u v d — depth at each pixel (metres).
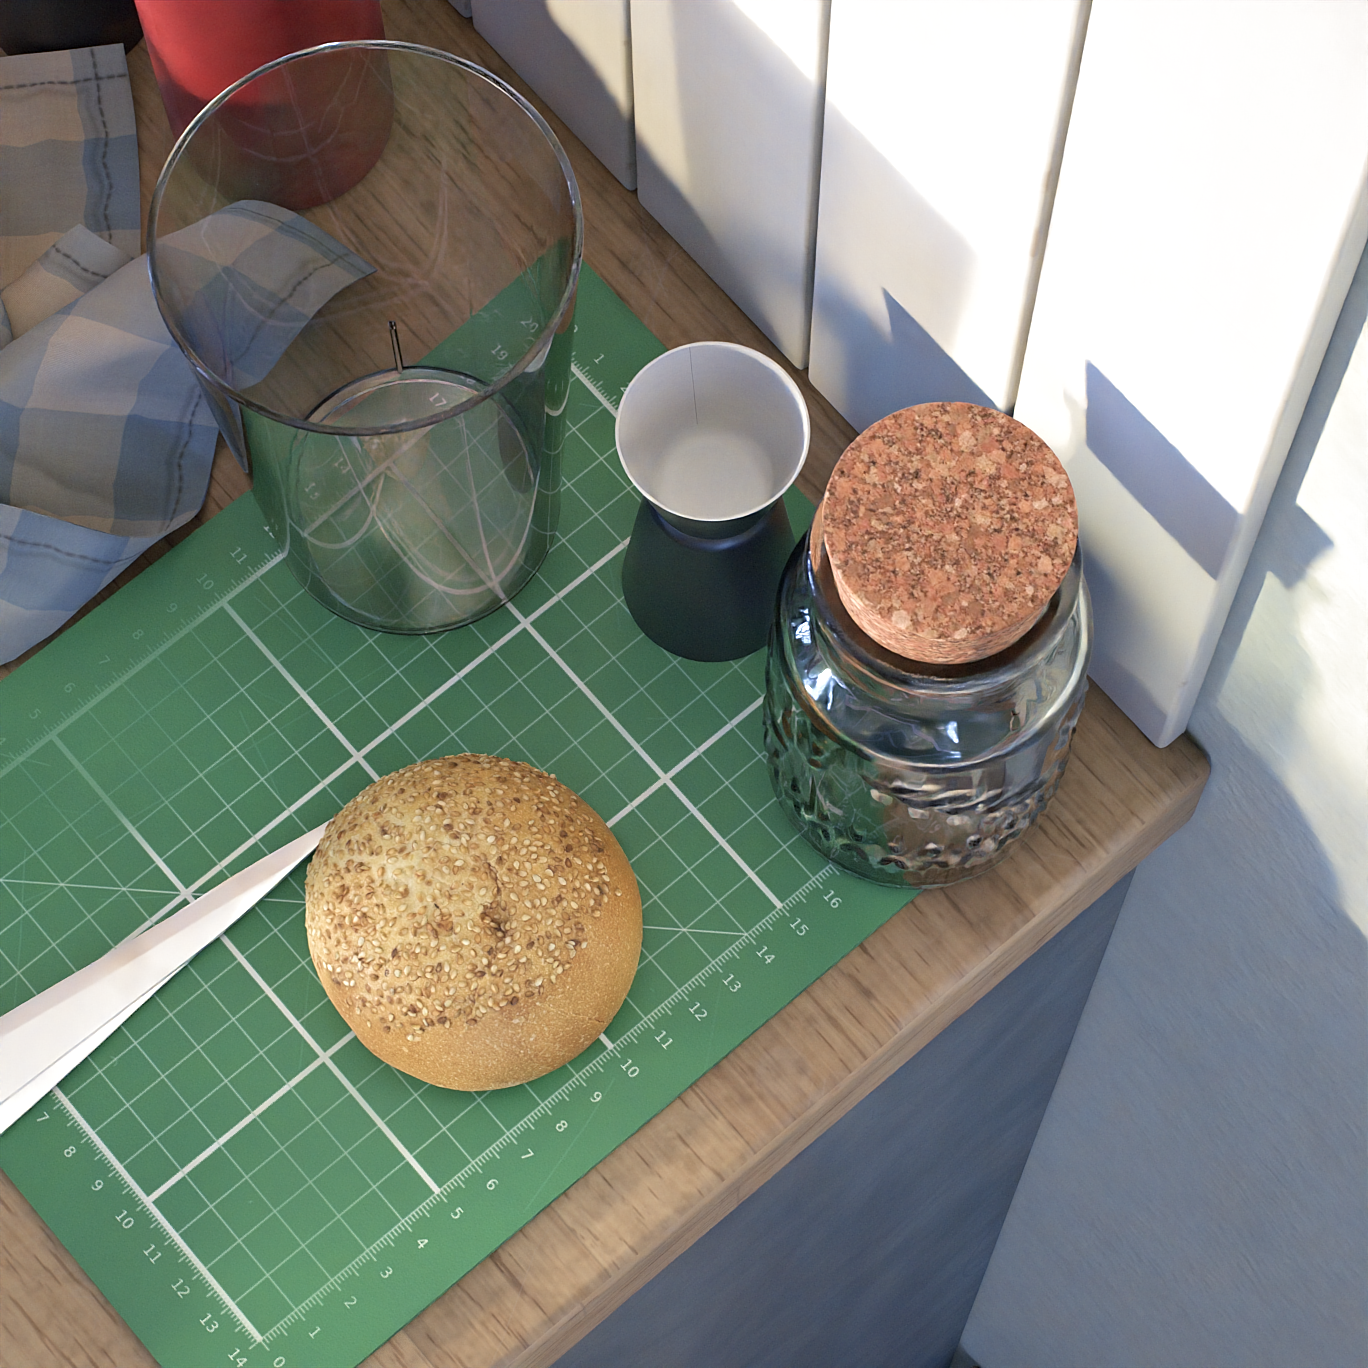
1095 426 0.755
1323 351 0.661
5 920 0.846
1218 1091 1.044
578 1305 0.820
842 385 0.870
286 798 0.855
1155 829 0.864
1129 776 0.857
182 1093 0.832
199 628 0.869
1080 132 0.667
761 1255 1.020
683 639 0.857
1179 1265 1.217
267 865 0.846
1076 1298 1.384
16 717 0.862
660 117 0.849
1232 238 0.644
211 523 0.878
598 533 0.876
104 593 0.874
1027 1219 1.362
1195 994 1.000
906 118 0.729
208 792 0.856
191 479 0.882
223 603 0.871
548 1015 0.811
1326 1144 0.992
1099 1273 1.323
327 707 0.862
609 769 0.857
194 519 0.880
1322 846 0.842
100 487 0.873
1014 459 0.727
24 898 0.848
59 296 0.867
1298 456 0.709
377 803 0.824
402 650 0.867
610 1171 0.828
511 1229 0.822
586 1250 0.822
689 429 0.821
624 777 0.856
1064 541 0.721
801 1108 0.833
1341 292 0.636
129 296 0.856
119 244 0.903
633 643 0.867
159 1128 0.830
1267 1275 1.133
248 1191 0.825
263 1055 0.835
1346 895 0.850
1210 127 0.623
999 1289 1.493
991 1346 1.591
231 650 0.867
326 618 0.869
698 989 0.839
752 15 0.760
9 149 0.911
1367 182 0.593
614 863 0.825
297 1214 0.823
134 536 0.877
